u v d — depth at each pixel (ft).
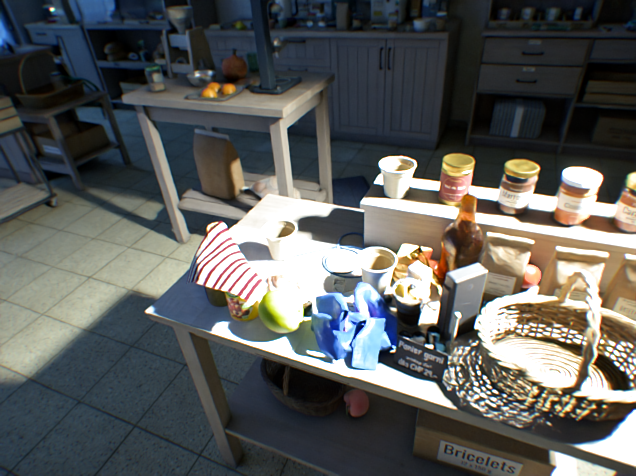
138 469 4.752
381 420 4.228
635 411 2.371
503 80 10.139
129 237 8.691
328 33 10.418
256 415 4.354
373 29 10.277
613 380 2.513
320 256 3.709
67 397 5.591
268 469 4.668
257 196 8.052
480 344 2.621
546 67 9.642
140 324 6.620
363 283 3.091
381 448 3.996
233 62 6.840
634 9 9.415
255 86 6.697
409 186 3.719
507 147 11.158
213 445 4.931
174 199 7.872
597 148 10.219
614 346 2.586
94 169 11.606
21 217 9.642
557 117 11.237
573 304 2.643
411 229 3.504
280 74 7.231
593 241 2.932
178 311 3.244
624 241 2.902
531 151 10.930
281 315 2.817
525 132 10.813
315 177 10.431
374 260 3.346
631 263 2.603
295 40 10.950
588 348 2.054
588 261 2.677
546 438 2.282
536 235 3.074
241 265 3.113
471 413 2.420
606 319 2.820
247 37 11.431
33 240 8.811
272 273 3.555
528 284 3.121
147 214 9.420
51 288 7.479
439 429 3.575
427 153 11.200
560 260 2.725
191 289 3.447
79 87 10.385
